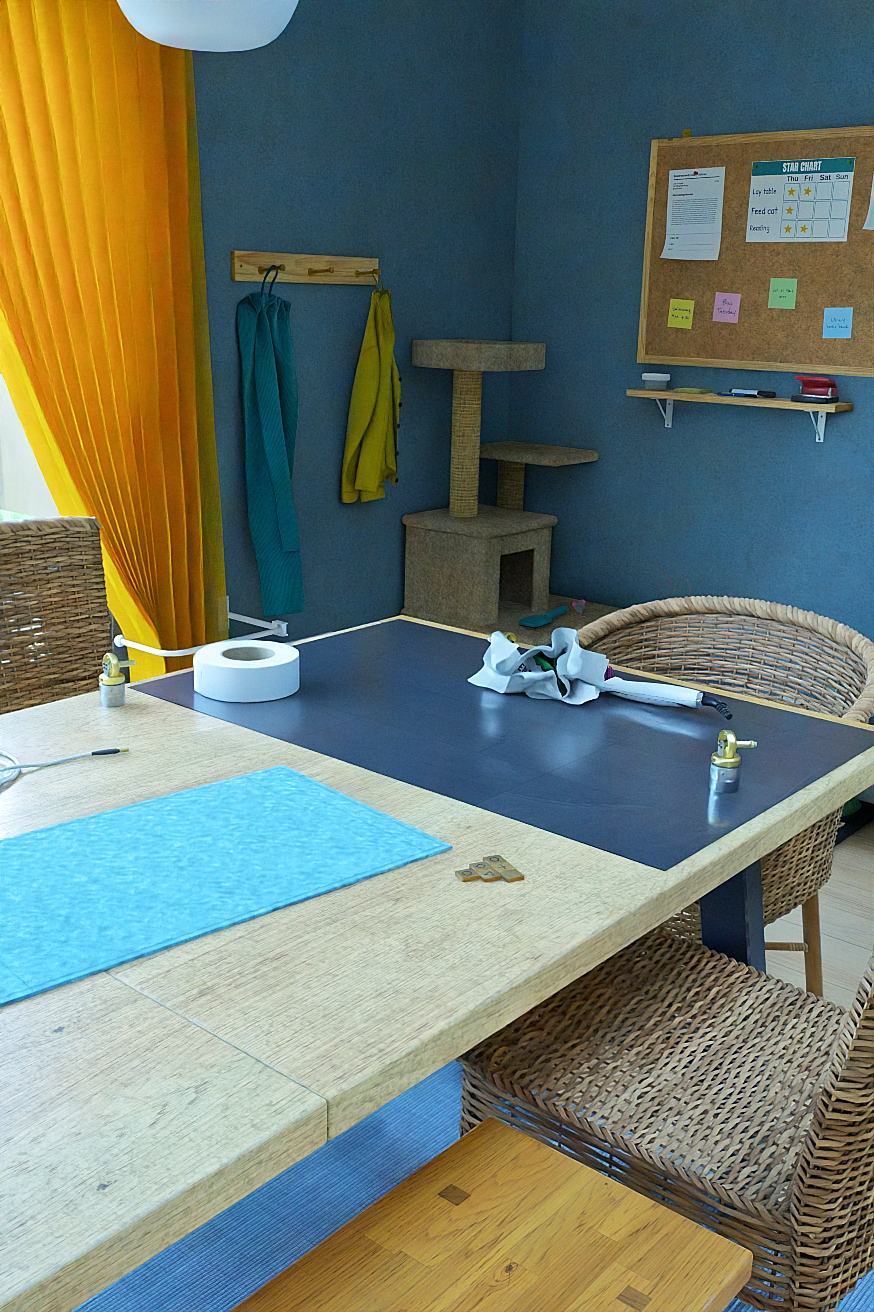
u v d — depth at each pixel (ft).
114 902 4.158
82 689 7.462
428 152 11.709
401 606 12.669
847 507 11.181
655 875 4.481
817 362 11.068
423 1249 4.011
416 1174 4.352
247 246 10.347
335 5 10.549
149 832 4.698
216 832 4.713
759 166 11.065
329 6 10.504
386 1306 3.782
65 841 4.604
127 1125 3.074
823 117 10.676
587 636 8.267
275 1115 3.126
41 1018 3.513
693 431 12.007
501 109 12.352
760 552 11.799
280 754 5.555
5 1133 3.034
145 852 4.531
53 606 7.310
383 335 11.151
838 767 5.570
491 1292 3.845
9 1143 2.999
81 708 6.091
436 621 12.223
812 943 7.868
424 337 12.156
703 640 8.367
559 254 12.586
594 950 4.081
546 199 12.563
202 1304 5.719
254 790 5.116
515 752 5.637
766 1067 5.045
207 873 4.381
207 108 9.798
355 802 5.022
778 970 8.738
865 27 10.324
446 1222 4.131
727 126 11.228
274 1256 6.014
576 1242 4.058
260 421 10.623
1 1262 2.635
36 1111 3.118
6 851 4.511
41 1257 2.651
